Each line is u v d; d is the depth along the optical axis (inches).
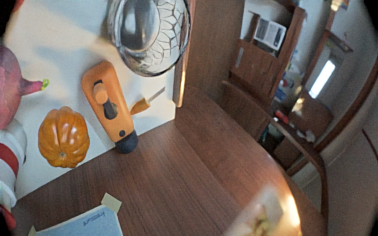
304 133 54.44
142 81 7.93
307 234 17.72
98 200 6.13
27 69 2.24
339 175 26.34
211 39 47.80
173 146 10.41
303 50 46.30
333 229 16.70
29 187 3.68
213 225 6.77
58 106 4.41
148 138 10.43
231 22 49.25
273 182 27.87
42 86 2.63
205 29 42.65
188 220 6.79
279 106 69.97
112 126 6.49
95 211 5.59
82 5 3.15
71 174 6.43
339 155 30.98
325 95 46.38
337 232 14.24
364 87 15.63
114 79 5.31
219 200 7.97
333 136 35.46
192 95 48.28
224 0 39.21
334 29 26.28
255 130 70.29
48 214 3.94
